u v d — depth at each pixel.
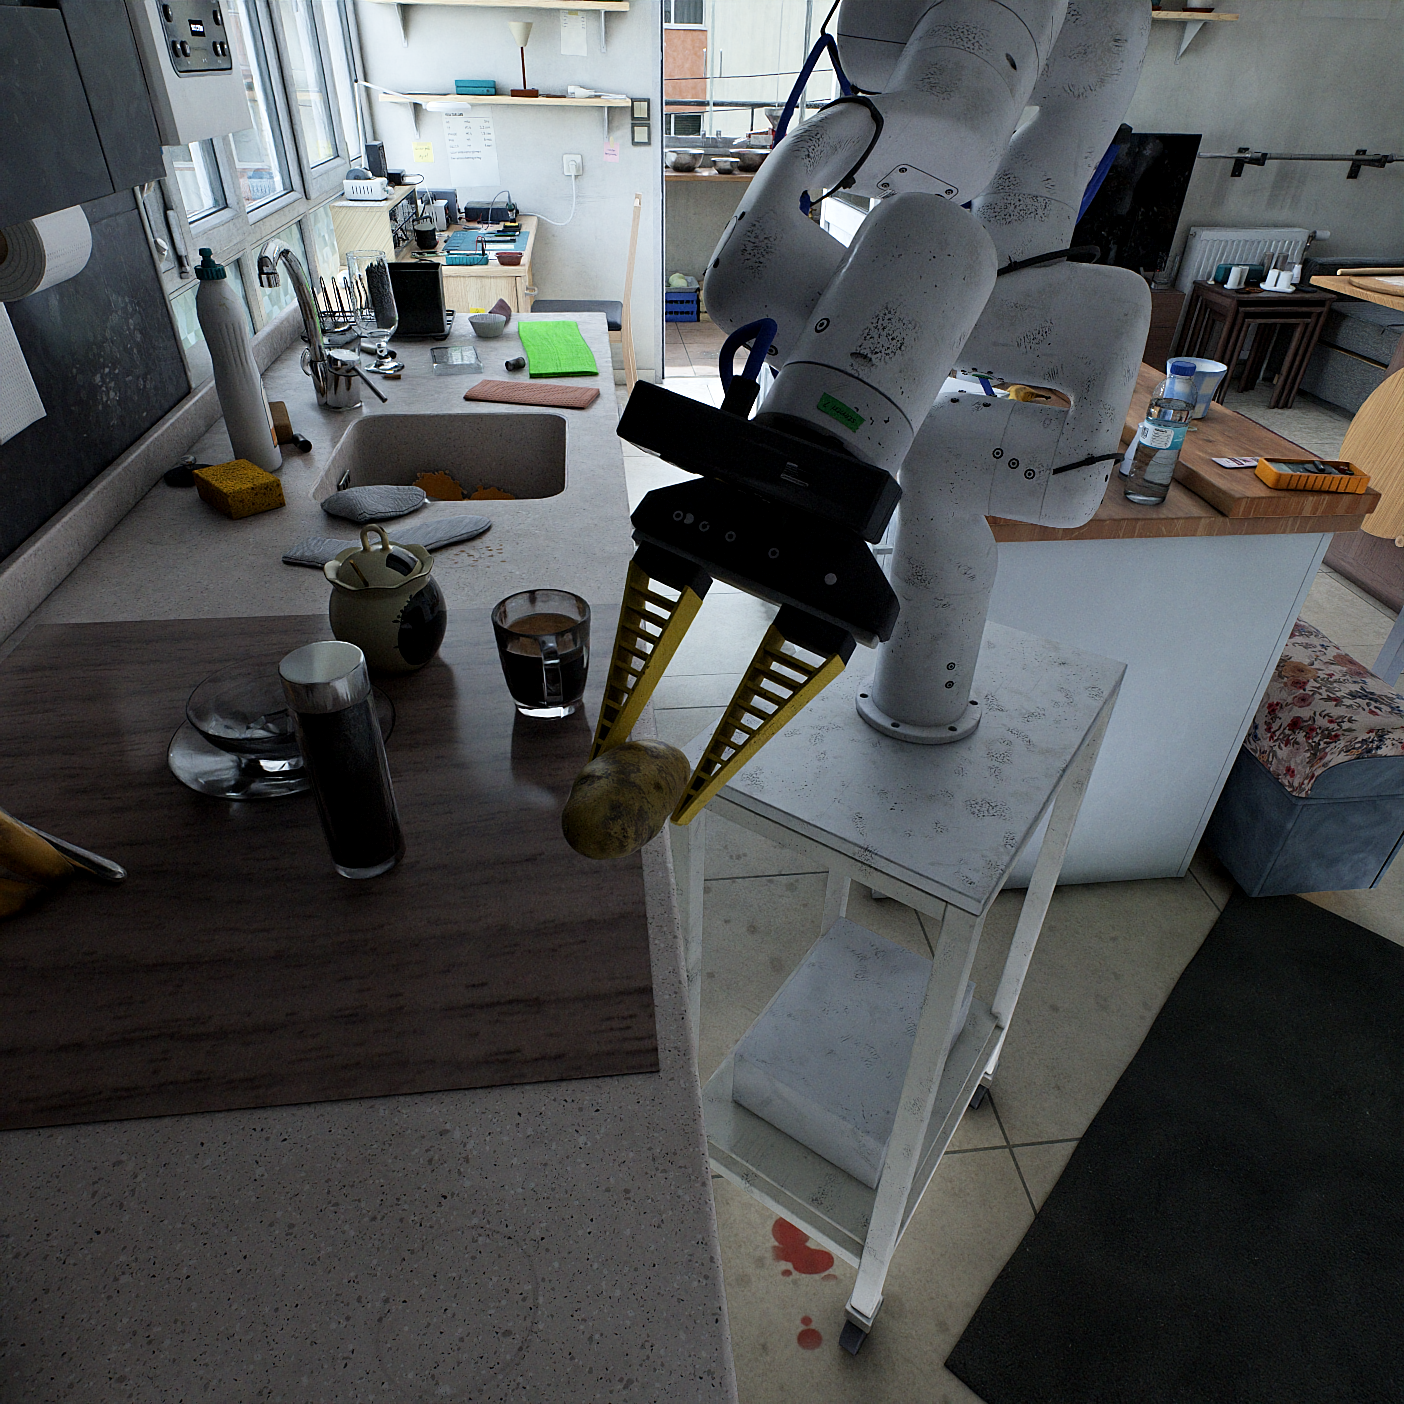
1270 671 1.628
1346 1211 1.358
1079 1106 1.489
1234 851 1.842
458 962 0.576
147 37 1.230
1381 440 2.824
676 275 5.821
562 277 4.357
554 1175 0.470
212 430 1.353
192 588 0.963
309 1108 0.496
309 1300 0.421
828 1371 1.181
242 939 0.587
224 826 0.671
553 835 0.671
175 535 1.065
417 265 1.789
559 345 1.767
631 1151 0.481
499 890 0.626
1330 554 3.117
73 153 0.462
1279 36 4.140
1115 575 1.478
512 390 1.523
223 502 1.099
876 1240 1.056
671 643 0.468
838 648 0.429
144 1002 0.547
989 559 0.825
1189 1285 1.271
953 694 0.893
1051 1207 1.353
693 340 5.401
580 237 4.271
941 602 0.832
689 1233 0.448
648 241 4.313
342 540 1.045
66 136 0.457
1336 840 1.740
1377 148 4.451
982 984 1.682
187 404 1.293
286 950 0.581
